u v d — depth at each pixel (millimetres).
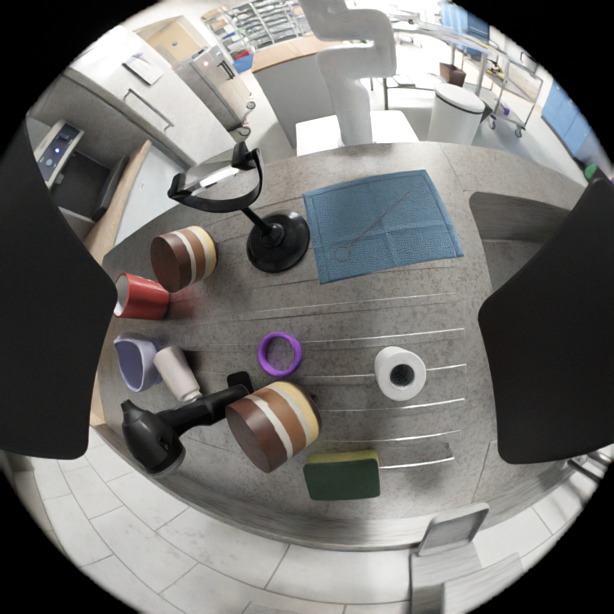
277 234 263
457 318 213
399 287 239
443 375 211
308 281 273
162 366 271
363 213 257
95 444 311
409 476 204
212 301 315
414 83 805
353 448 232
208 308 316
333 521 214
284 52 605
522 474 132
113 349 419
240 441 201
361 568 116
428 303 225
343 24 97
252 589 80
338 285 261
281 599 67
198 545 143
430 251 228
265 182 313
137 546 86
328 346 256
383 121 452
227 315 303
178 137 749
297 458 252
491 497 145
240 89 1223
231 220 323
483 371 195
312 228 276
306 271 275
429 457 201
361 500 217
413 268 234
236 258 309
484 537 81
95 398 471
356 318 251
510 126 764
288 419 182
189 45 939
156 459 104
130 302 263
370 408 234
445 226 223
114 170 582
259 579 101
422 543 110
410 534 150
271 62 601
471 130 601
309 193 283
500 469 155
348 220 262
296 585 94
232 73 958
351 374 245
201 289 325
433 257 227
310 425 193
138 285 279
